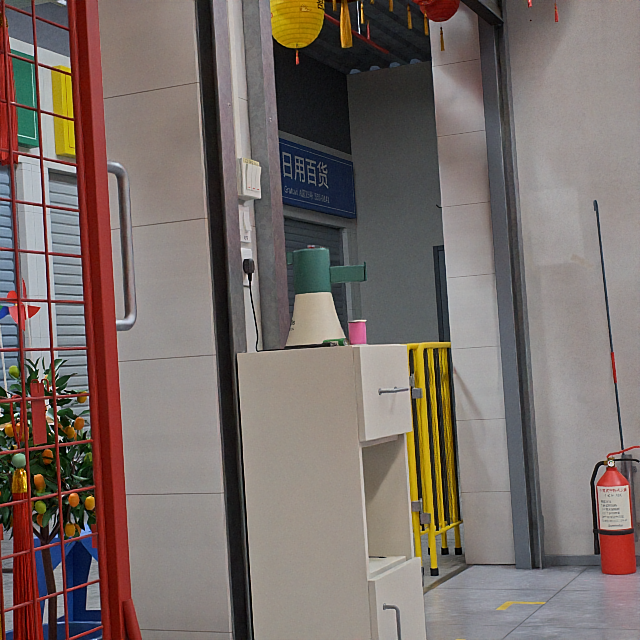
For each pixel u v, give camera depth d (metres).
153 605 2.740
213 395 2.685
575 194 4.975
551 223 5.014
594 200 4.853
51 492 2.883
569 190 4.985
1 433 2.992
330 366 2.578
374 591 2.534
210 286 2.694
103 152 1.361
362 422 2.549
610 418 4.908
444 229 5.199
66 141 9.149
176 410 2.722
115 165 1.392
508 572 4.890
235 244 2.711
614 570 4.693
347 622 2.556
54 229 9.232
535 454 4.959
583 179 4.963
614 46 4.919
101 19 2.814
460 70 5.178
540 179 5.034
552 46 5.020
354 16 12.203
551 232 5.013
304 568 2.597
